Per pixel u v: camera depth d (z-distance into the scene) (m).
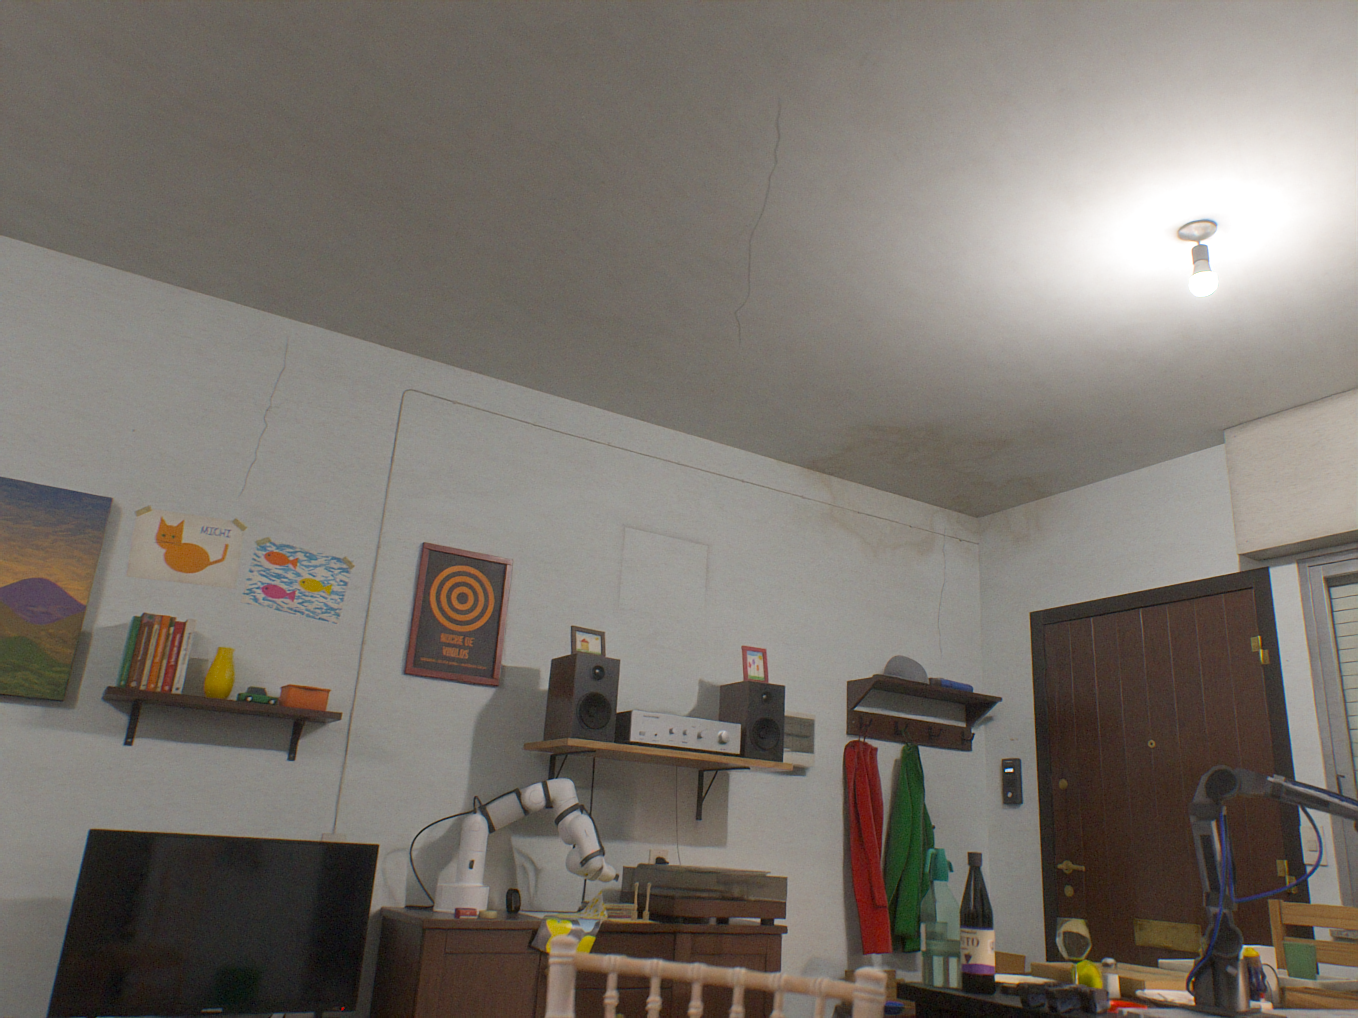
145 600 2.996
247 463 3.239
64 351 3.041
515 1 2.065
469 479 3.621
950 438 4.051
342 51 2.227
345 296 3.254
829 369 3.540
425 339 3.505
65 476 2.965
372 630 3.318
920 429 3.984
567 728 3.226
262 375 3.329
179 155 2.611
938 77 2.196
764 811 3.930
